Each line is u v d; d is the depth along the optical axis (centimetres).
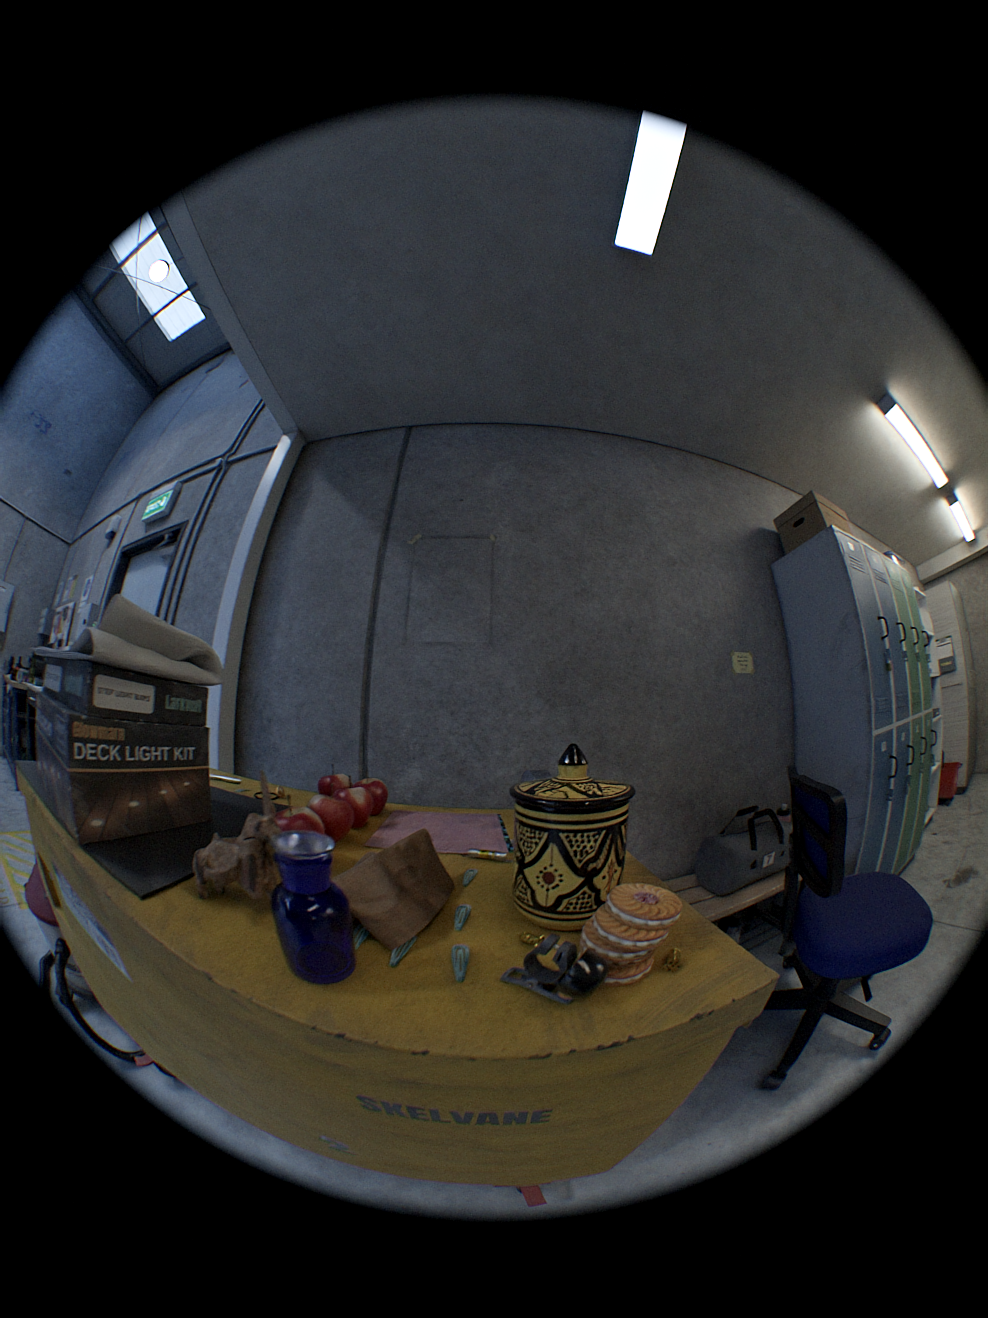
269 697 106.3
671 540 122.1
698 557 120.9
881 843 50.9
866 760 61.5
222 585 115.7
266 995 9.1
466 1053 8.4
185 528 123.5
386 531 121.7
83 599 115.1
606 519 123.0
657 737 105.8
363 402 113.7
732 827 98.0
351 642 111.0
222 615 100.3
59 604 115.0
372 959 16.5
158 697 27.5
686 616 115.2
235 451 133.6
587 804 22.8
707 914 64.1
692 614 115.4
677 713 107.5
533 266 53.1
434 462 128.0
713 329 61.3
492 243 44.1
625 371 95.3
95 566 121.6
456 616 113.4
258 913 17.9
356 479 126.3
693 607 116.0
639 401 110.1
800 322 36.1
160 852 18.8
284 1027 7.7
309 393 101.2
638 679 109.9
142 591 126.2
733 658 112.0
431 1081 7.3
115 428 138.8
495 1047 9.0
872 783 57.1
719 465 134.7
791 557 106.4
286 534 120.5
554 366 98.5
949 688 80.6
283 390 94.8
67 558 126.9
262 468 130.1
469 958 18.2
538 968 15.3
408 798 100.7
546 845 23.5
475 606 114.3
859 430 65.7
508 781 102.5
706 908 67.5
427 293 63.8
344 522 121.4
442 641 111.6
